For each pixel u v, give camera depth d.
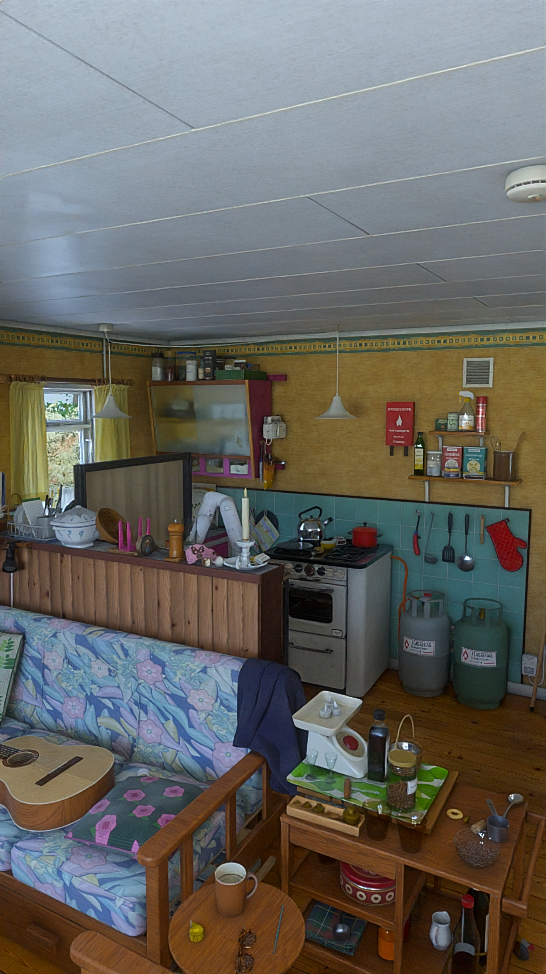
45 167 1.269
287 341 4.481
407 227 1.710
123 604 2.807
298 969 2.058
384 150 1.184
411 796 1.970
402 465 4.185
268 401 4.504
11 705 2.859
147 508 3.789
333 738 2.183
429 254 2.025
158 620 2.723
